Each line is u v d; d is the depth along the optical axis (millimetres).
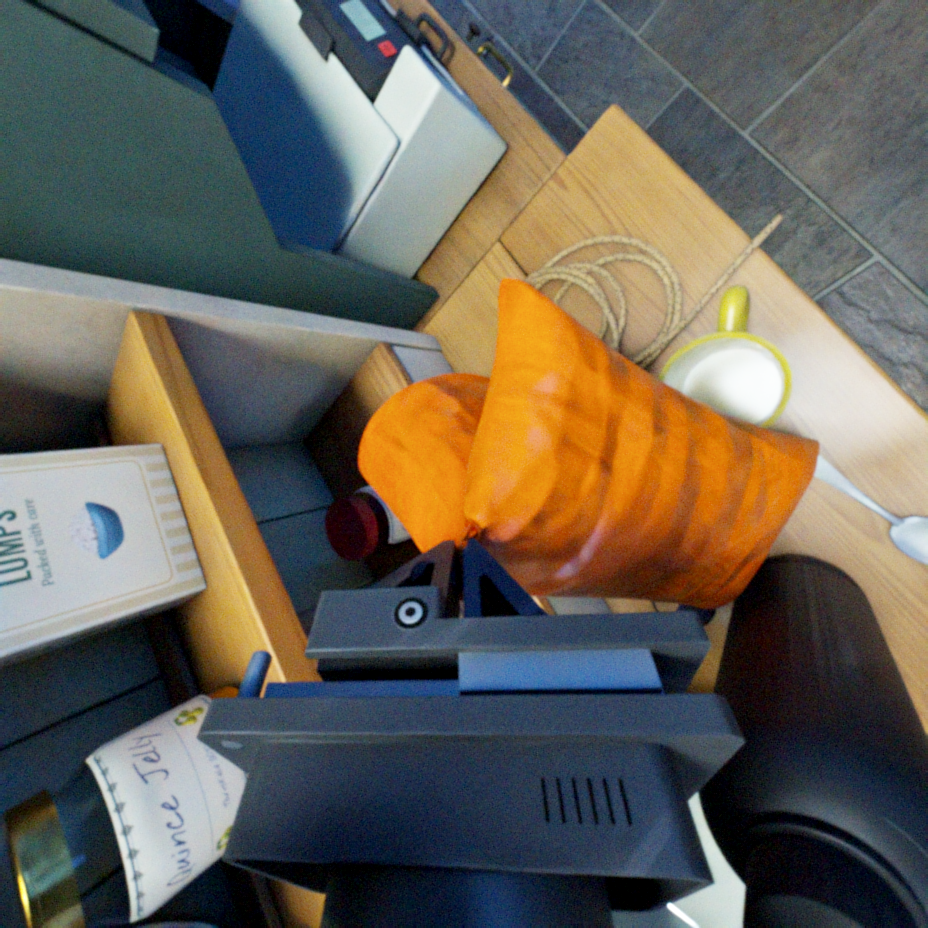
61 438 357
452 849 71
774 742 167
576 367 181
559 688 87
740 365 356
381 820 75
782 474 251
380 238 583
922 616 313
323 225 563
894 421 309
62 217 331
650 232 390
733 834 167
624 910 104
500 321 205
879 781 149
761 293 347
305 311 547
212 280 442
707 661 404
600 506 179
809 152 956
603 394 185
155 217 364
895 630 322
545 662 91
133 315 287
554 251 446
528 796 75
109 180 325
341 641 99
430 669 101
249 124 636
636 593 223
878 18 870
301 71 553
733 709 195
